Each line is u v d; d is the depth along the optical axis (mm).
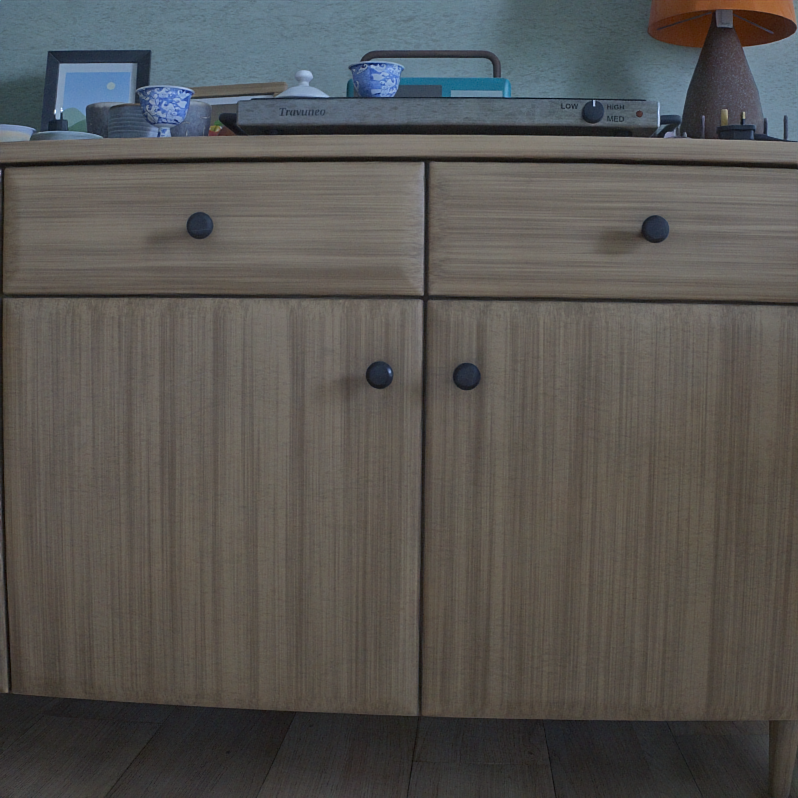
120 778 1418
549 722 1670
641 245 1281
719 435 1288
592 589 1308
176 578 1340
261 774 1452
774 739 1364
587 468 1300
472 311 1300
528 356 1297
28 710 1662
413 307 1305
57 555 1348
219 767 1471
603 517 1302
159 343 1324
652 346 1287
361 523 1321
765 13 1624
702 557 1298
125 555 1342
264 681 1341
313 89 1344
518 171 1288
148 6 1751
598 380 1293
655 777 1449
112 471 1337
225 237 1311
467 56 1619
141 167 1317
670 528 1298
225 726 1631
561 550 1308
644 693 1312
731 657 1303
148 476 1334
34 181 1323
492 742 1584
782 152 1260
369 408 1312
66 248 1324
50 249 1326
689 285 1282
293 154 1296
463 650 1323
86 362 1331
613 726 1650
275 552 1330
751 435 1286
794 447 1283
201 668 1345
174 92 1376
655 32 1635
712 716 1312
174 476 1332
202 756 1509
